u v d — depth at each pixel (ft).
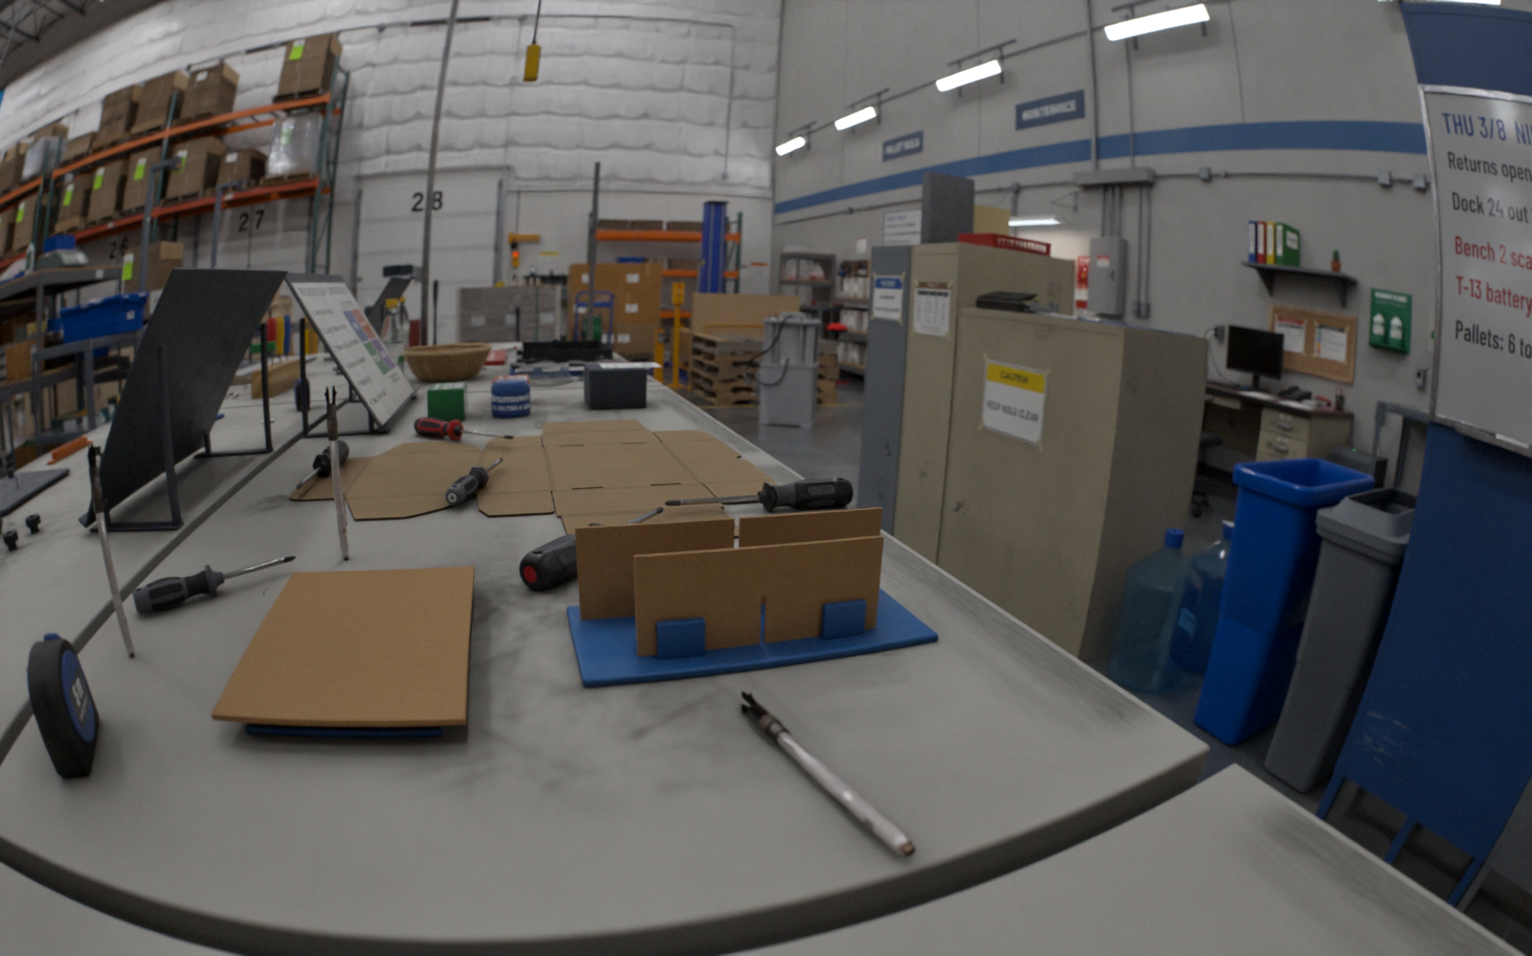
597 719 1.262
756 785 1.109
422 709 1.105
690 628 1.475
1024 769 1.147
